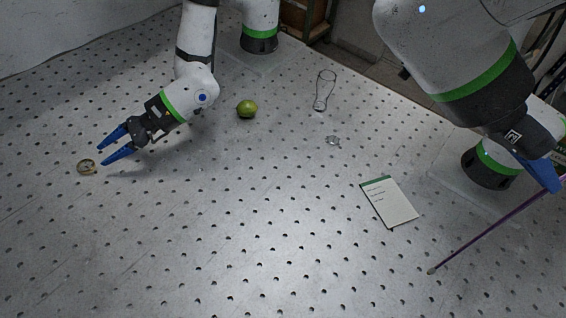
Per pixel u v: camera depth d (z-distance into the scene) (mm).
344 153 998
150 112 824
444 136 1082
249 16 1139
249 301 713
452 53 335
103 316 671
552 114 774
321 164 964
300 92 1155
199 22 851
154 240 779
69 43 1173
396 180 952
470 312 740
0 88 1041
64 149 918
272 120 1058
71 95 1049
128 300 694
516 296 772
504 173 890
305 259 782
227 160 944
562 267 828
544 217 917
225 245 787
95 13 1194
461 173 966
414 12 323
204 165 926
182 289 717
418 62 359
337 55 2775
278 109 1092
